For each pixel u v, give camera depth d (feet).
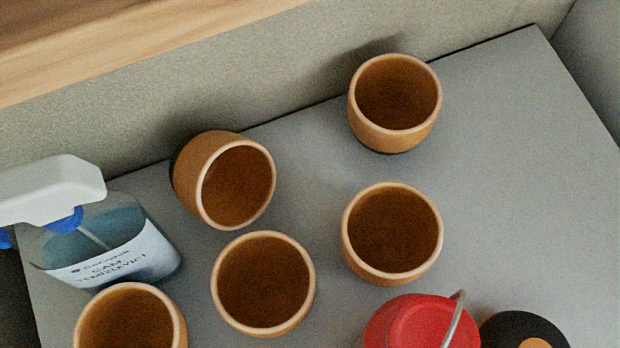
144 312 1.808
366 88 1.979
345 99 2.113
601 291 1.846
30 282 1.897
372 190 1.700
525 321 1.567
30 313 2.172
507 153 2.023
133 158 1.973
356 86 1.897
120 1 0.404
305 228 1.942
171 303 1.590
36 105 1.524
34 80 0.424
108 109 1.664
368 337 1.243
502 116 2.075
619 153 2.014
